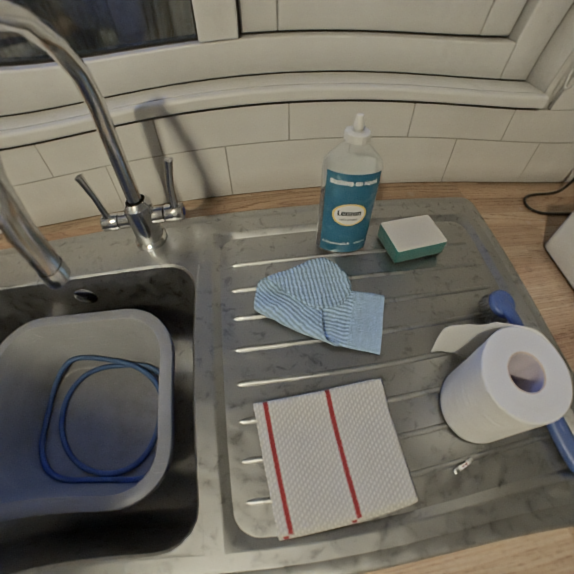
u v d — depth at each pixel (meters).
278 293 0.439
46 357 0.497
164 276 0.490
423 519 0.279
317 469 0.313
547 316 0.415
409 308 0.433
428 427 0.339
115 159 0.365
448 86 0.436
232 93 0.404
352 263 0.478
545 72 0.442
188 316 0.573
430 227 0.478
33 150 0.415
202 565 0.258
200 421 0.344
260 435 0.332
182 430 0.496
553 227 0.526
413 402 0.359
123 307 0.534
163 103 0.398
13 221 0.179
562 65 0.416
